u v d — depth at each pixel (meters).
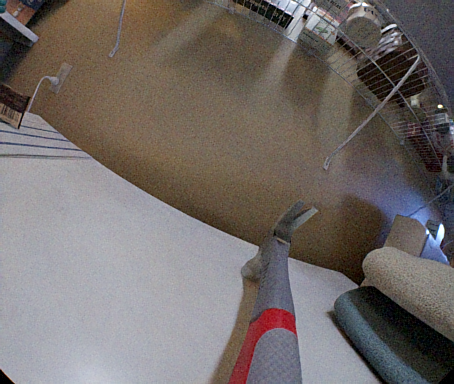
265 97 0.445
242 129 0.438
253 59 0.443
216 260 0.209
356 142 0.483
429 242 0.236
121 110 0.401
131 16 0.397
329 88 0.472
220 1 0.432
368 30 0.257
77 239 0.102
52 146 0.208
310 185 0.460
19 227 0.060
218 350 0.071
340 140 0.474
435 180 0.593
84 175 0.215
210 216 0.428
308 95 0.461
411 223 0.298
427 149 0.412
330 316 0.146
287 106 0.453
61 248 0.081
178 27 0.417
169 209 0.309
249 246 0.325
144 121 0.409
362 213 0.488
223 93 0.432
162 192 0.414
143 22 0.403
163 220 0.248
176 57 0.418
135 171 0.406
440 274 0.058
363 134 0.488
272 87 0.448
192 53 0.423
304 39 0.419
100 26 0.383
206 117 0.427
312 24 0.378
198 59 0.425
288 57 0.456
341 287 0.263
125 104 0.402
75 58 0.375
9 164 0.091
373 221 0.498
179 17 0.417
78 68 0.378
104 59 0.390
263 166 0.444
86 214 0.141
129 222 0.185
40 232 0.075
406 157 0.530
